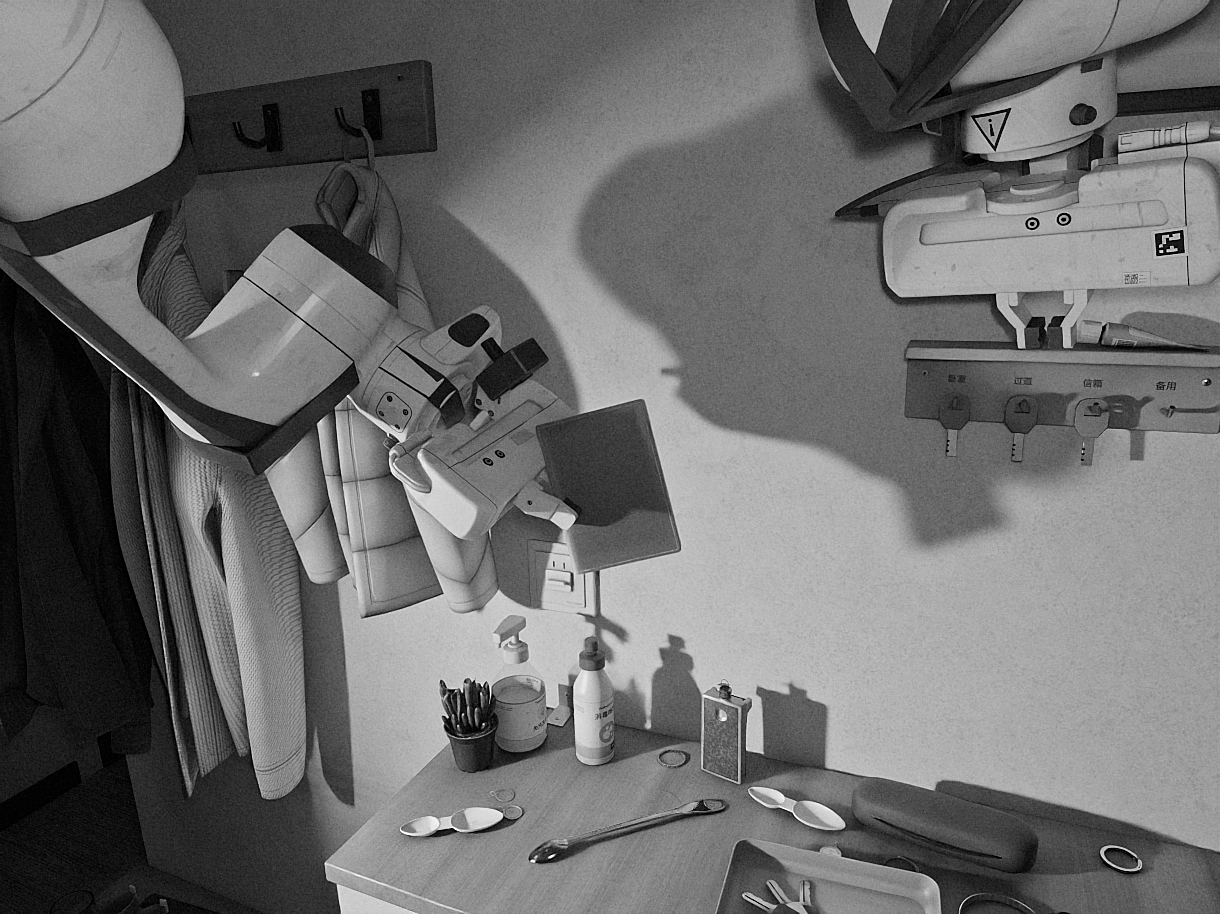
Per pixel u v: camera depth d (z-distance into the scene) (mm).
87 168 350
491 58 810
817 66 691
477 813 776
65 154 340
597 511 641
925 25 330
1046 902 653
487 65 813
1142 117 608
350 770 1154
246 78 938
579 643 937
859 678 809
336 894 1237
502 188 839
